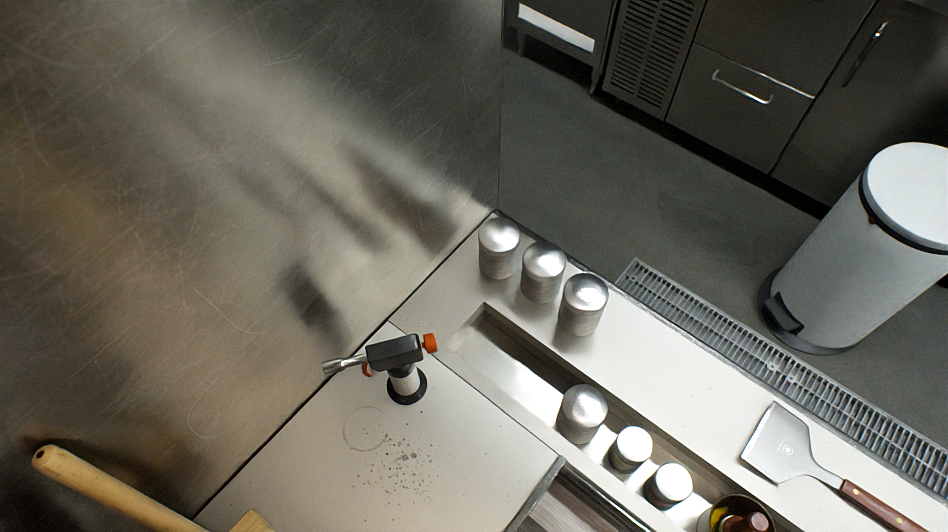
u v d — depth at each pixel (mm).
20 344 464
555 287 951
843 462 849
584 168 2233
